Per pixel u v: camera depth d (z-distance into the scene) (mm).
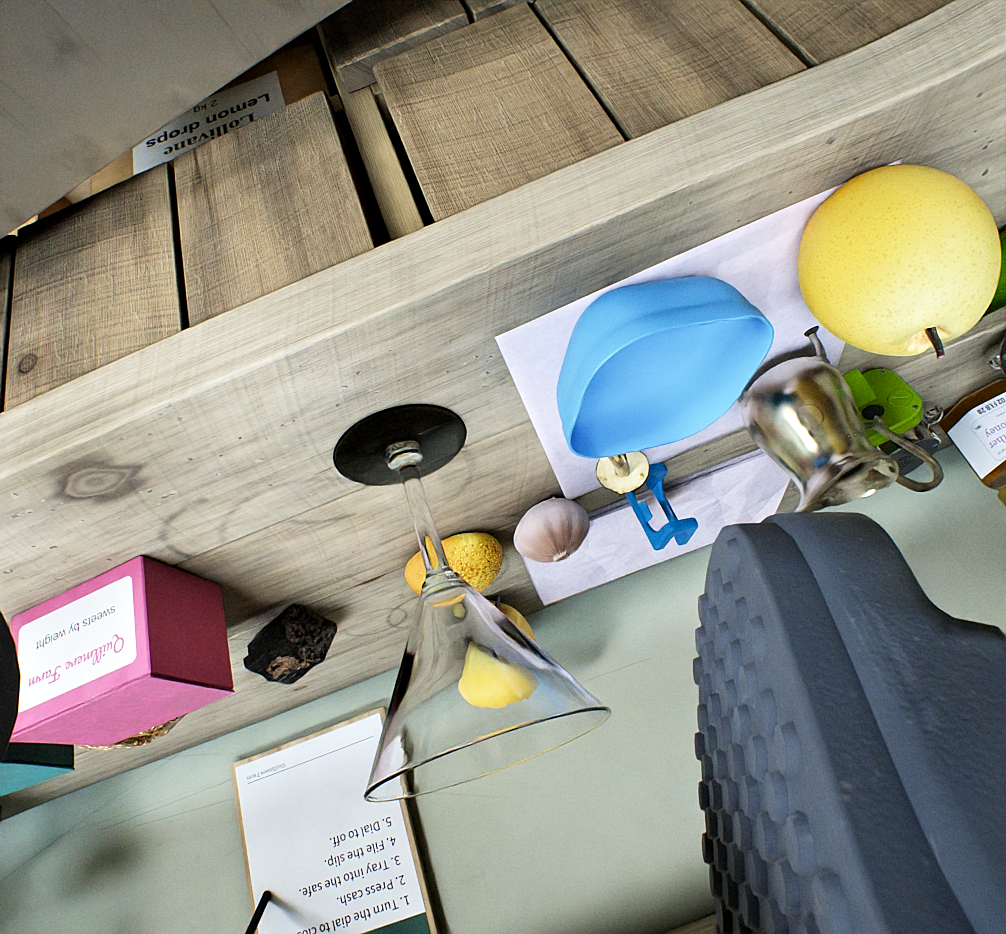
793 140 279
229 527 390
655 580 713
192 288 336
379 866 639
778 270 349
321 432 342
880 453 370
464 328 311
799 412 385
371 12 410
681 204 289
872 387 473
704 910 576
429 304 291
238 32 299
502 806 650
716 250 321
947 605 639
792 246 336
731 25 335
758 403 402
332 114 377
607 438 369
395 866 636
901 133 293
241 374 291
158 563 393
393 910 619
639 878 599
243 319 303
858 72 287
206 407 301
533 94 342
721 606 52
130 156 569
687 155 287
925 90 277
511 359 340
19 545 341
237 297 326
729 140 286
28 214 337
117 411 296
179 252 357
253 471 352
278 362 292
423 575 483
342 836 658
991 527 660
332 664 651
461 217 301
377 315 288
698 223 302
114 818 728
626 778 637
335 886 639
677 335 359
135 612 367
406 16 399
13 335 352
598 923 590
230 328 302
